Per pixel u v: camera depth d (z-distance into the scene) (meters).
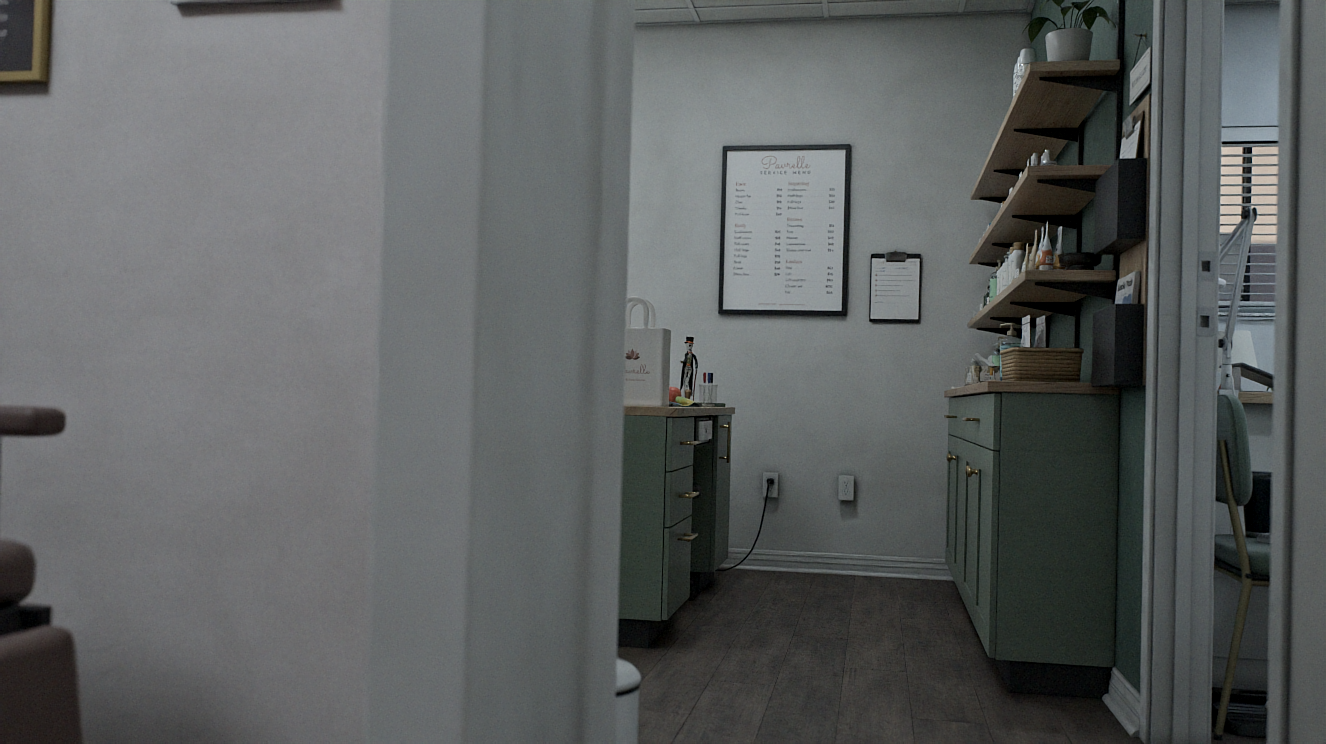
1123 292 2.948
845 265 5.290
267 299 1.956
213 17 1.988
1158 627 2.671
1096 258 3.152
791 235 5.351
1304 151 1.793
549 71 1.473
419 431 1.243
